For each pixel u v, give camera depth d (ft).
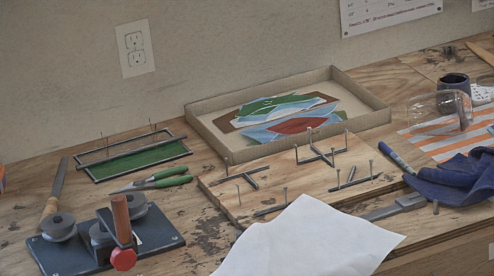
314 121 7.955
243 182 7.317
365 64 8.820
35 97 7.879
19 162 7.967
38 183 7.687
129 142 8.063
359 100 8.273
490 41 8.958
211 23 8.187
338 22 8.589
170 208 7.252
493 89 8.195
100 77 8.010
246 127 8.062
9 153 7.957
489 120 7.832
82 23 7.812
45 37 7.747
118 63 8.023
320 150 7.582
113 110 8.142
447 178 7.095
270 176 7.350
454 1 8.923
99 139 8.152
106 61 7.983
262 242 6.556
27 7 7.622
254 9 8.278
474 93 8.153
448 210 6.931
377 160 7.399
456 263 7.061
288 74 8.588
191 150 7.884
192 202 7.290
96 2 7.795
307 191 7.149
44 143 8.031
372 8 8.640
